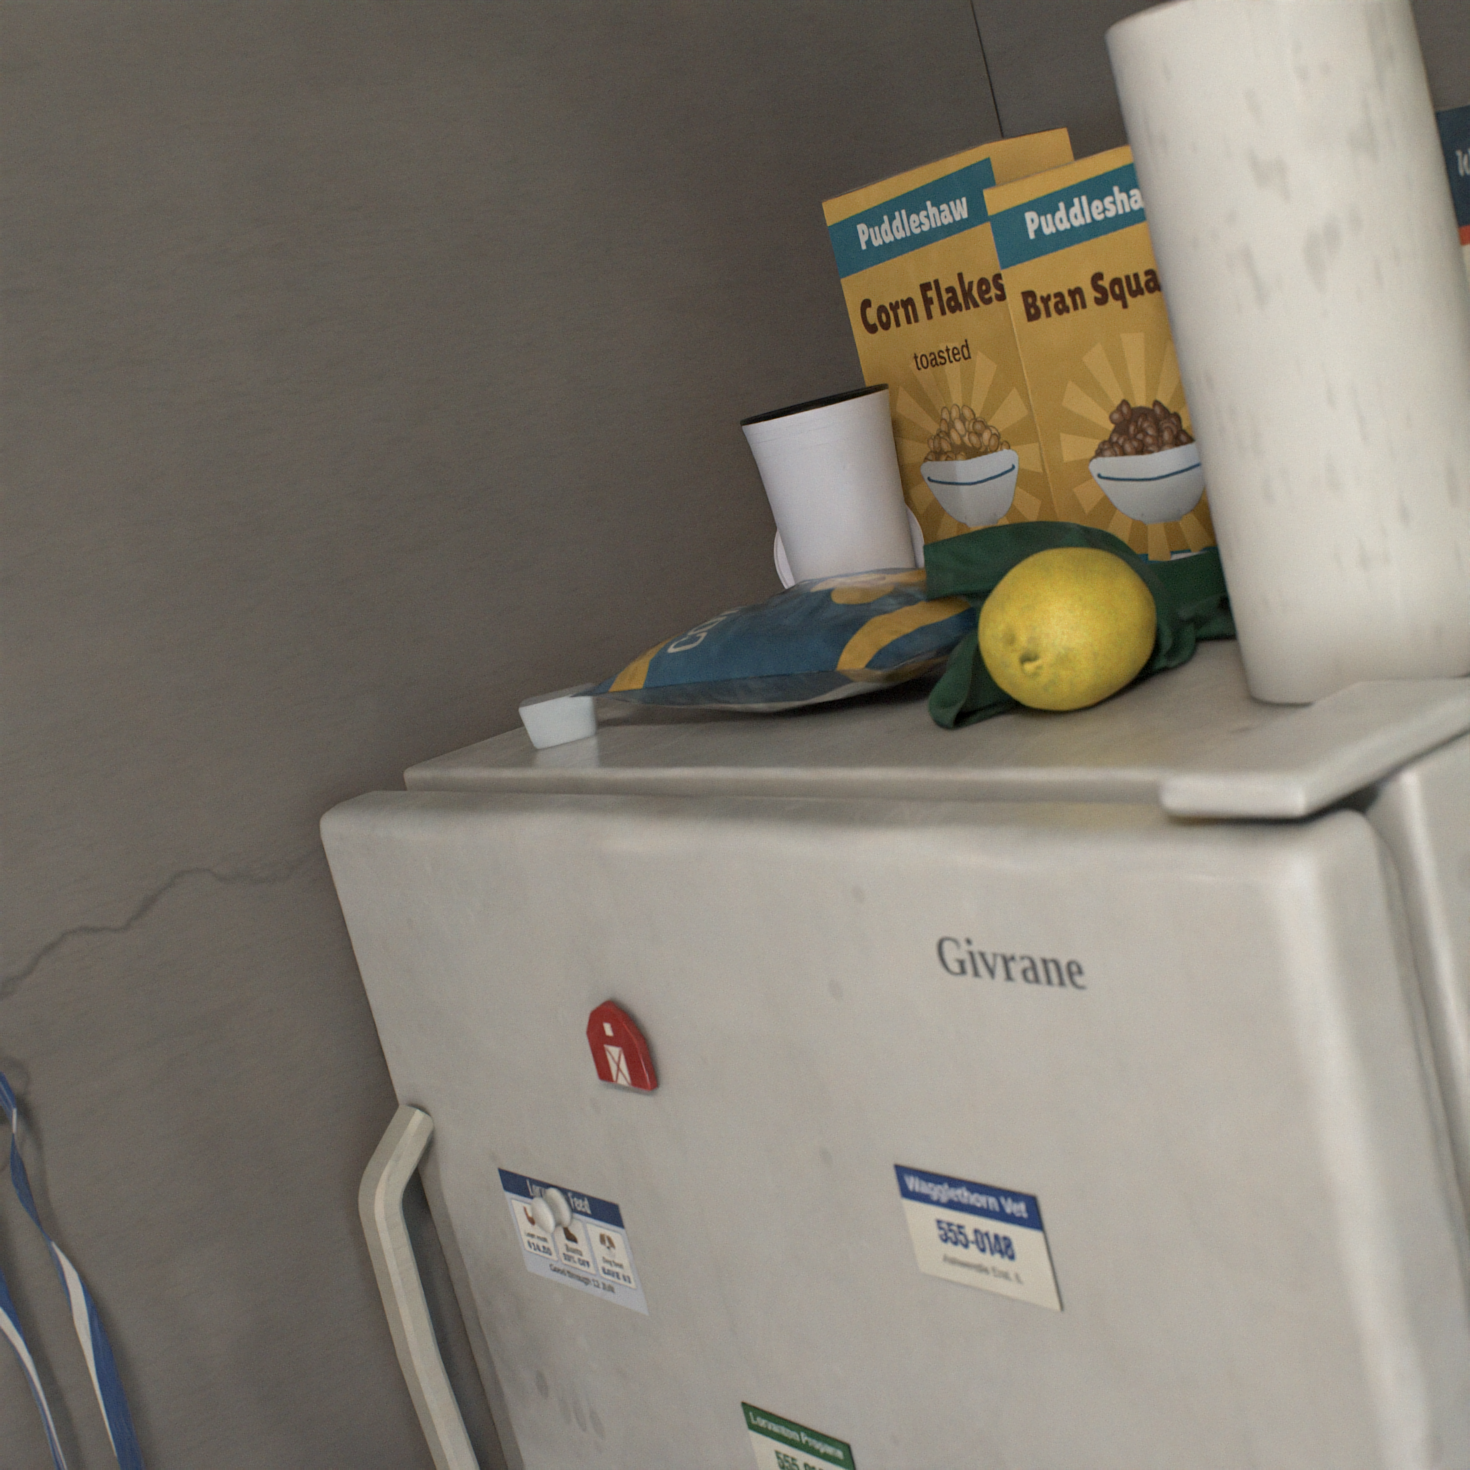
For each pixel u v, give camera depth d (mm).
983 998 852
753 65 1567
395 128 1397
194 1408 1301
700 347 1535
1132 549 1273
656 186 1515
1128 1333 842
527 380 1452
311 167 1362
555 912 1106
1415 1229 741
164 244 1305
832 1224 987
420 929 1239
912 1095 909
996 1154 875
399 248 1398
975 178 1339
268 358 1343
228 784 1323
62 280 1267
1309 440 843
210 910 1315
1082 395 1268
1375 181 823
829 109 1607
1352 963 723
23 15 1255
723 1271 1080
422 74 1409
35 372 1257
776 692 1135
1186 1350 817
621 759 1180
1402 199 828
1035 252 1265
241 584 1330
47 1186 1252
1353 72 817
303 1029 1349
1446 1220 753
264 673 1338
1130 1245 825
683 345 1526
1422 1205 744
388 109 1394
